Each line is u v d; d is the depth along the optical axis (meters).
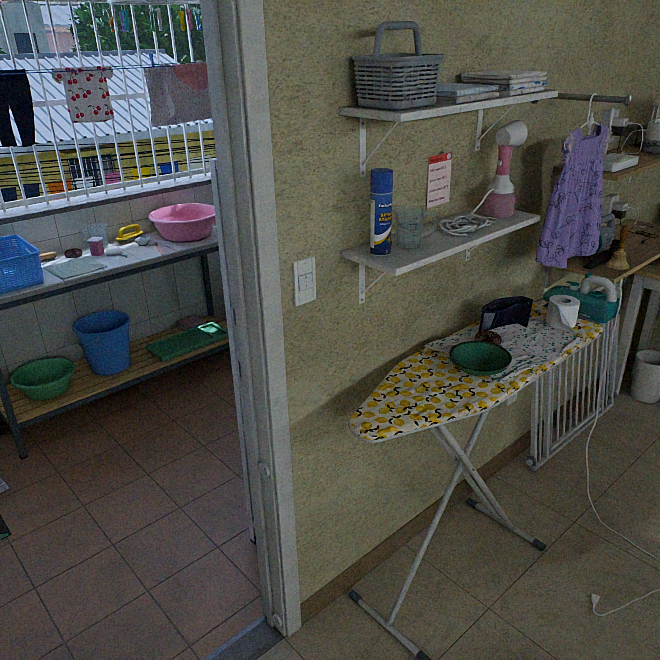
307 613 2.046
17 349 3.103
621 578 2.202
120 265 2.903
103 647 1.994
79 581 2.236
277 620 1.999
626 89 2.382
